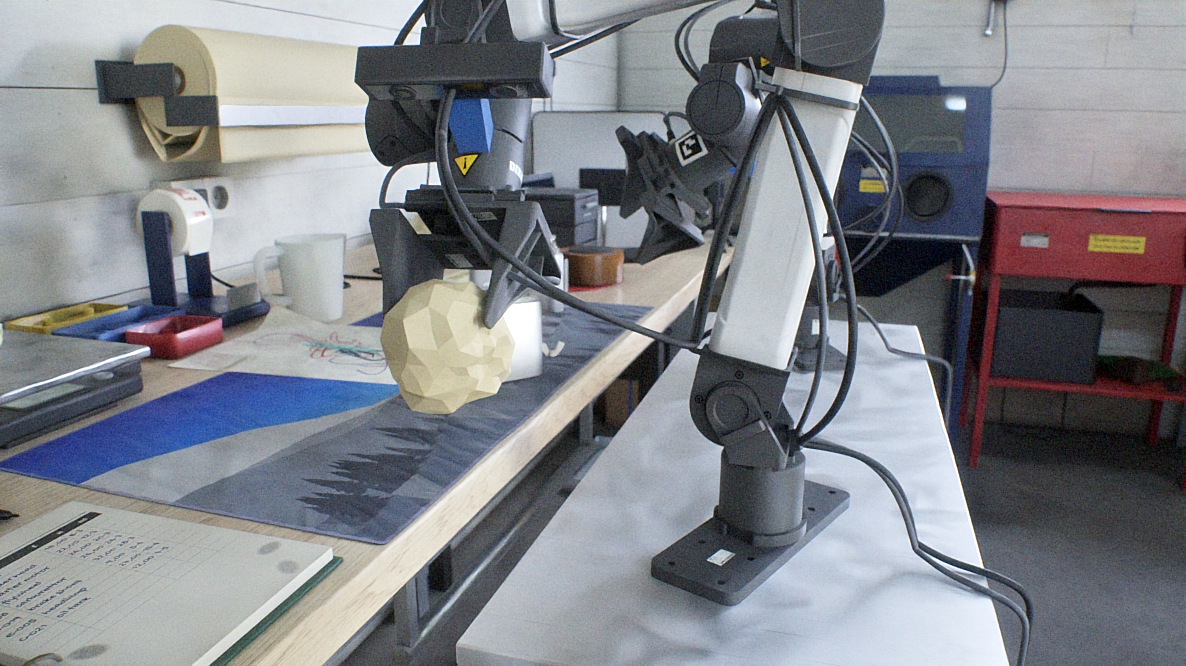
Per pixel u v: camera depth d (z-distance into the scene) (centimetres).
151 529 53.6
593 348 100.2
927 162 268.6
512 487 271.9
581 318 115.0
